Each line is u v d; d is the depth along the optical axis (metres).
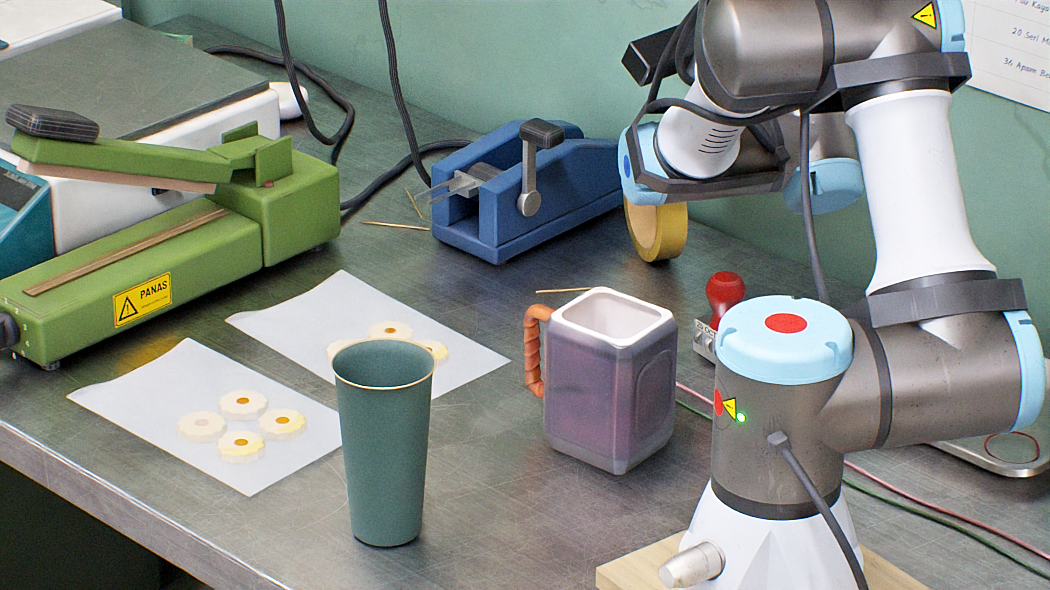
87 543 3.031
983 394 1.761
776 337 1.732
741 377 1.730
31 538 2.962
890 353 1.749
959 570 1.893
